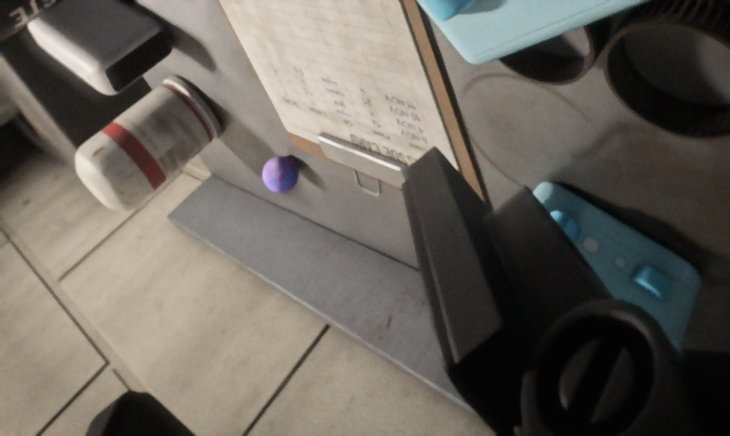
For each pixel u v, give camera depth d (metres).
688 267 0.310
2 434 0.619
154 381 0.601
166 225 0.827
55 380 0.655
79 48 0.585
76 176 1.069
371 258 0.602
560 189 0.341
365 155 0.468
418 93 0.381
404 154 0.440
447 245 0.062
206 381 0.576
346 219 0.612
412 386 0.490
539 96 0.317
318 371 0.537
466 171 0.402
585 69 0.256
